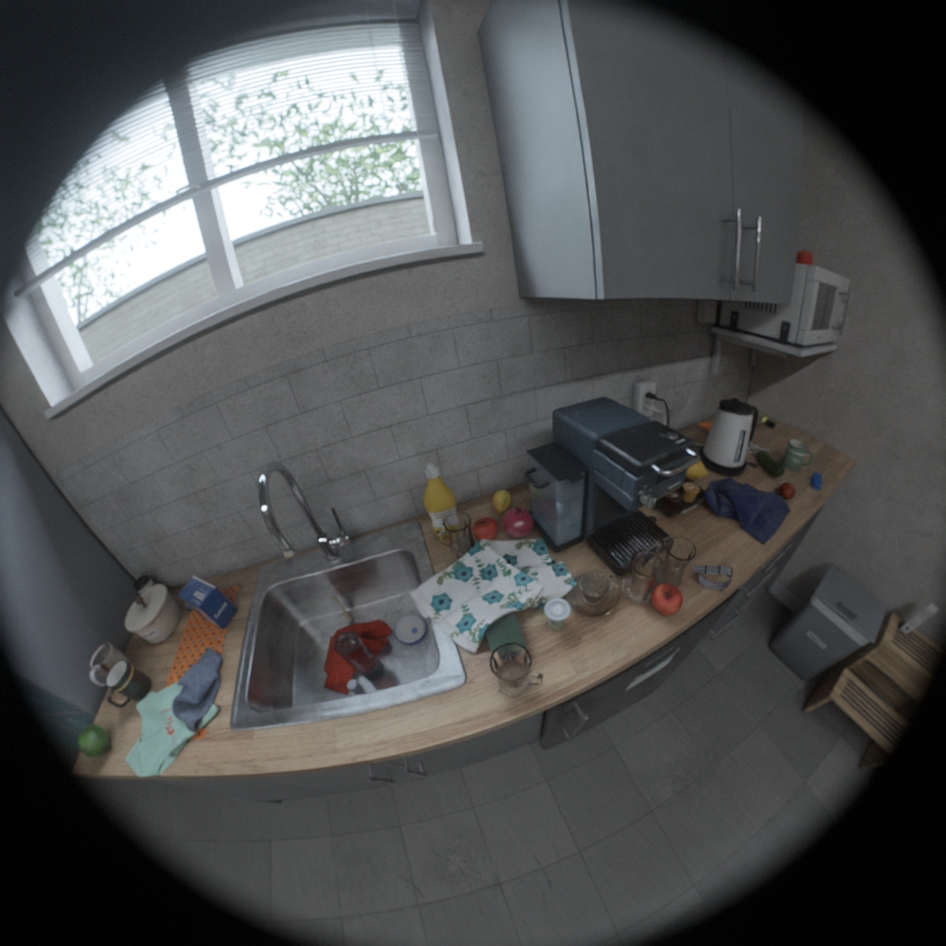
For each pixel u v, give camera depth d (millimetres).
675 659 704
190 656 537
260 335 549
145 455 547
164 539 666
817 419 857
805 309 544
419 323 649
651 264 412
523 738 770
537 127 347
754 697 851
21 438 359
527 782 848
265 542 793
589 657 493
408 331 651
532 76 281
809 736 618
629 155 302
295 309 550
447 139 473
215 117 289
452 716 441
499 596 631
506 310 690
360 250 604
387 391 706
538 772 875
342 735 415
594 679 456
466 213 552
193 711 412
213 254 480
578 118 273
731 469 813
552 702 438
